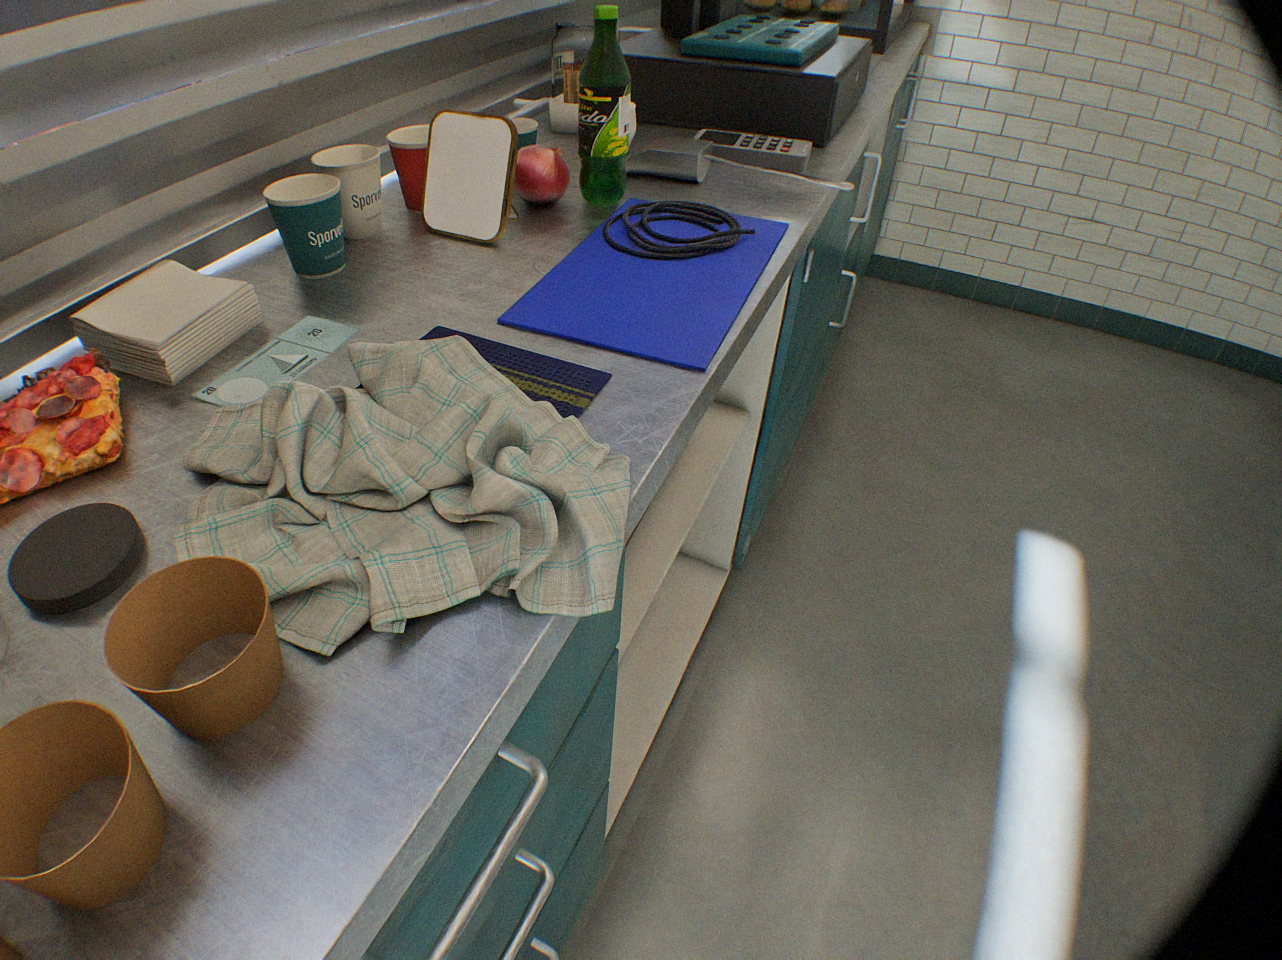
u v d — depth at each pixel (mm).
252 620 389
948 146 2343
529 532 440
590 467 489
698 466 1108
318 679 373
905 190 2501
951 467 1866
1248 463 1822
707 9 1269
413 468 458
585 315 665
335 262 751
